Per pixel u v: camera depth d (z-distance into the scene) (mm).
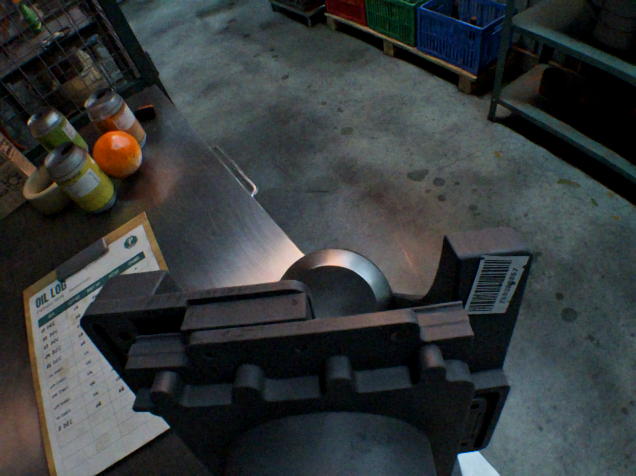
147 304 87
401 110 1871
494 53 1745
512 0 1235
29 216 619
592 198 1380
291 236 1546
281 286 87
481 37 1590
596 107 1399
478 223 1418
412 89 1954
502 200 1457
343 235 1502
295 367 81
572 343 1103
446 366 80
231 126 2054
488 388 111
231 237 500
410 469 77
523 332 1157
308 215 1592
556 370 1070
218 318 83
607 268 1213
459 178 1558
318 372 83
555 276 1239
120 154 560
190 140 642
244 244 489
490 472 298
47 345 450
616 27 1070
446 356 81
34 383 421
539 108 1521
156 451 358
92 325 89
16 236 596
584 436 948
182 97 2346
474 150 1632
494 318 101
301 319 80
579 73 1628
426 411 84
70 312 473
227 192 550
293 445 77
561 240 1310
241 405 80
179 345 85
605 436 934
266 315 82
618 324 1100
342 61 2231
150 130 687
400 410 83
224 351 77
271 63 2372
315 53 2344
